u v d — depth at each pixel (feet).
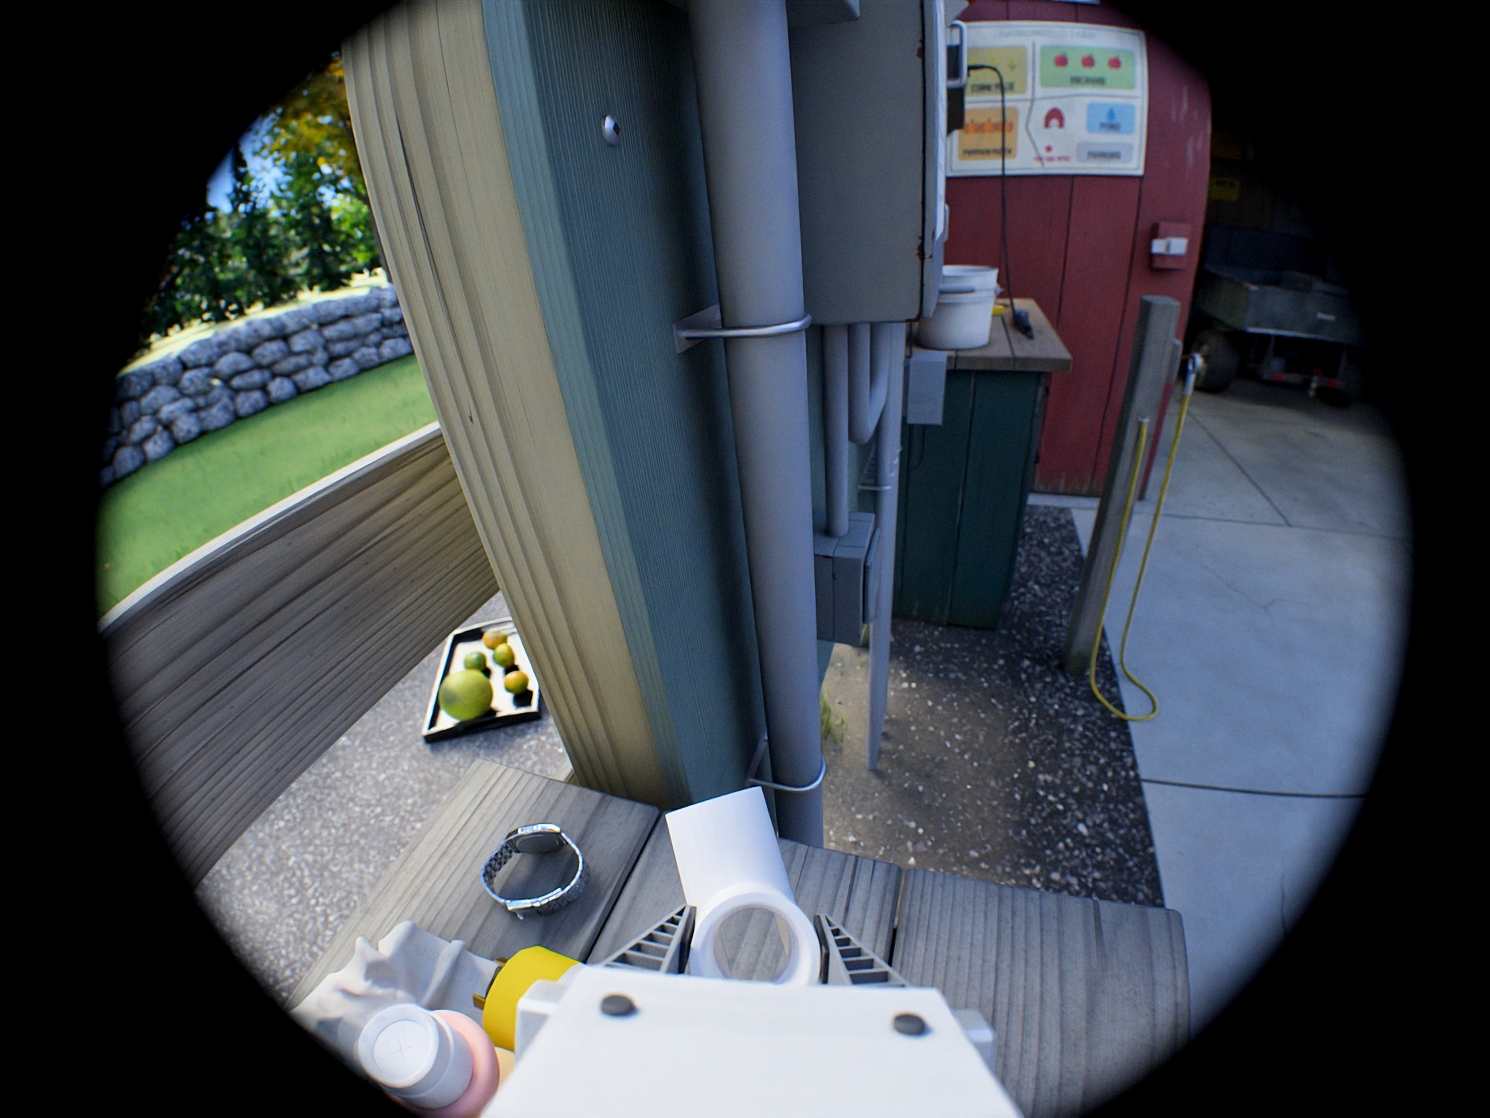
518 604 1.151
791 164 0.908
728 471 1.339
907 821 4.317
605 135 0.750
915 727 5.097
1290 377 10.516
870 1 1.102
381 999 0.883
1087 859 3.855
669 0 0.831
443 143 0.693
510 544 1.063
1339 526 7.092
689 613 1.200
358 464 1.088
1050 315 7.288
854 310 1.486
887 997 0.325
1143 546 7.163
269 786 0.910
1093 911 0.948
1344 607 5.683
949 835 4.177
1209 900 3.414
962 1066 0.251
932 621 6.233
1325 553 6.598
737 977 0.926
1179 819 3.982
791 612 1.347
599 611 1.084
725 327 1.056
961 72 1.986
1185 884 3.552
